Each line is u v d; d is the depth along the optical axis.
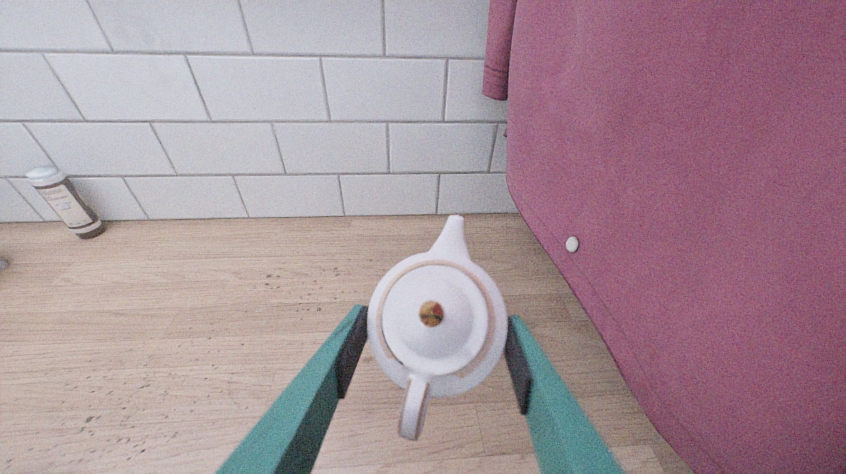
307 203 0.495
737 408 0.106
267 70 0.374
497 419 0.281
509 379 0.309
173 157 0.433
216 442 0.261
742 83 0.116
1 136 0.401
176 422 0.272
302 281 0.403
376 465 0.252
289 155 0.443
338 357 0.091
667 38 0.134
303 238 0.470
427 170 0.473
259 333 0.342
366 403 0.288
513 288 0.403
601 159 0.191
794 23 0.100
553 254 0.240
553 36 0.218
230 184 0.465
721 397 0.112
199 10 0.334
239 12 0.338
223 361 0.316
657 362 0.143
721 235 0.123
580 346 0.340
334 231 0.485
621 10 0.150
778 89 0.107
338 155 0.448
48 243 0.447
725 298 0.114
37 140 0.407
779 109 0.107
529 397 0.086
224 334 0.340
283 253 0.443
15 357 0.314
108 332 0.339
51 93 0.374
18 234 0.460
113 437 0.262
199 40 0.351
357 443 0.263
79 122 0.396
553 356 0.330
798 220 0.093
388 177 0.475
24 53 0.348
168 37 0.347
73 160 0.426
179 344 0.330
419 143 0.445
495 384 0.305
